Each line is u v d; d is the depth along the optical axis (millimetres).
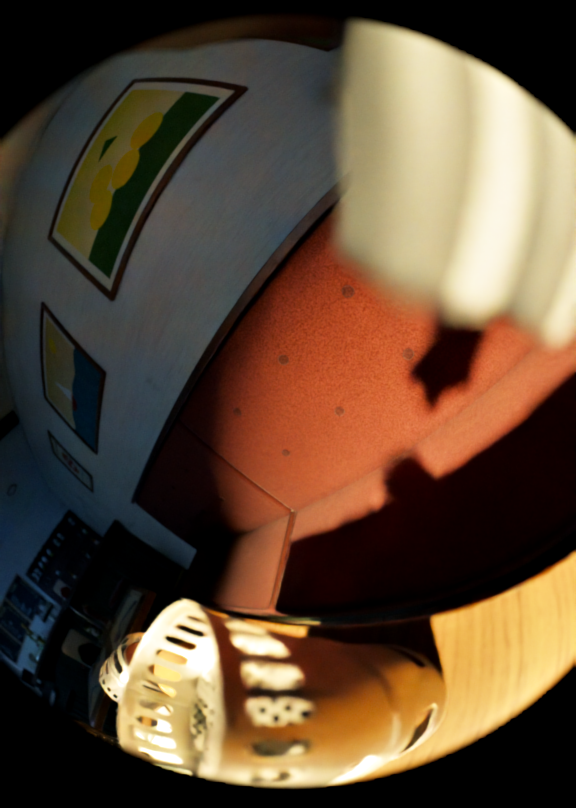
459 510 332
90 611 523
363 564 420
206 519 1021
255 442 681
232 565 844
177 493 978
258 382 584
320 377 536
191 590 936
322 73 165
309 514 720
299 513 769
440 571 277
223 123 296
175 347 668
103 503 1761
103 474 1336
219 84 193
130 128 266
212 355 568
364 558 431
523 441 288
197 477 857
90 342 729
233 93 220
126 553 1836
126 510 1607
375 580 365
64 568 2174
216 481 832
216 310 586
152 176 385
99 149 294
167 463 877
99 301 626
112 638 392
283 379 563
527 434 286
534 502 209
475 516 295
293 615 470
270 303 485
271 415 621
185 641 185
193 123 288
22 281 622
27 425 1544
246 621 160
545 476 213
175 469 879
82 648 324
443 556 294
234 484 808
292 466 689
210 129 307
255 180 392
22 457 1842
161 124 278
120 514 1750
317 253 412
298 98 237
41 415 1240
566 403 225
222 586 768
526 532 192
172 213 453
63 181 347
